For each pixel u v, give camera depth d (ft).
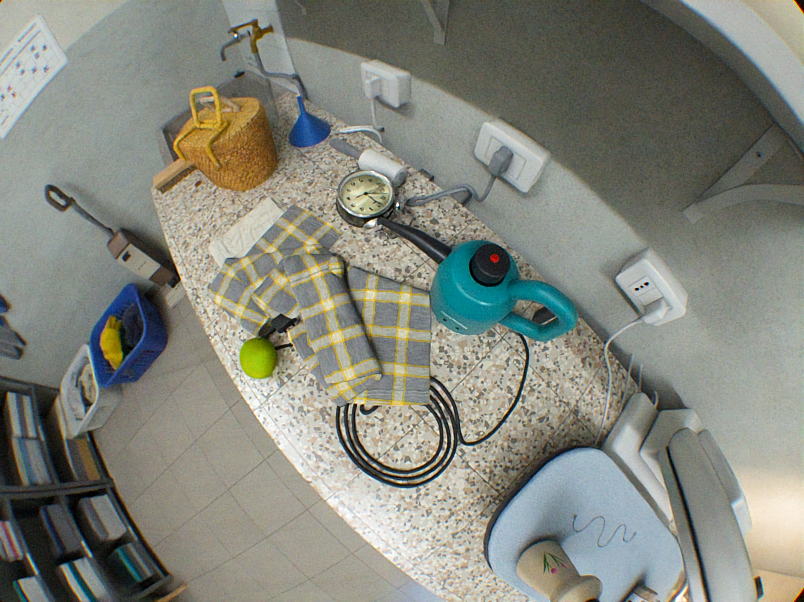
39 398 2.508
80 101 1.280
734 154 0.374
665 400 1.350
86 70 1.050
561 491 0.925
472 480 1.275
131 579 1.789
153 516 3.122
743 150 0.329
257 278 1.583
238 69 2.928
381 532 1.175
